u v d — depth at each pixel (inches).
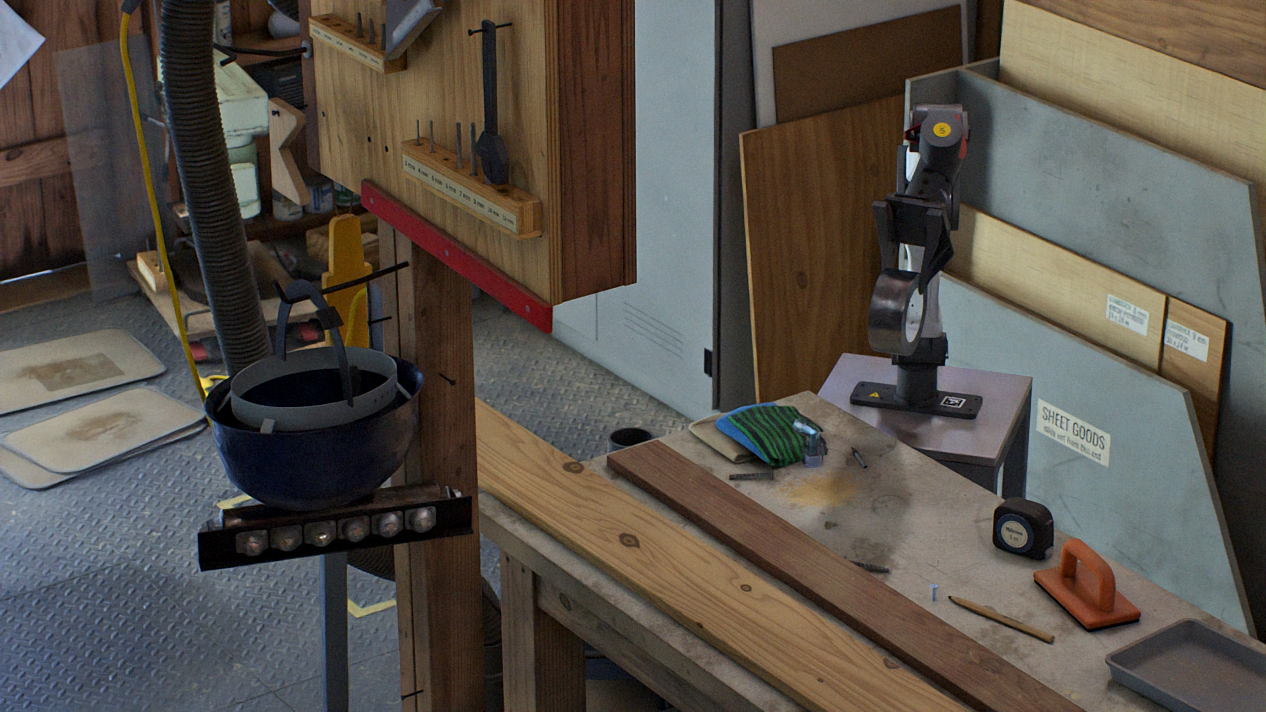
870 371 177.94
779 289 231.08
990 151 218.78
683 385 240.26
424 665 155.97
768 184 227.75
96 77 268.56
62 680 204.68
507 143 132.43
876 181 234.26
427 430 149.41
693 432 164.19
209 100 147.33
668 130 232.14
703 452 162.46
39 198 269.61
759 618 143.64
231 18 273.30
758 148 226.27
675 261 236.33
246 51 146.73
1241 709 136.78
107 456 236.33
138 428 241.02
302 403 148.64
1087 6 212.13
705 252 232.25
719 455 162.10
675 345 239.69
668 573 147.95
